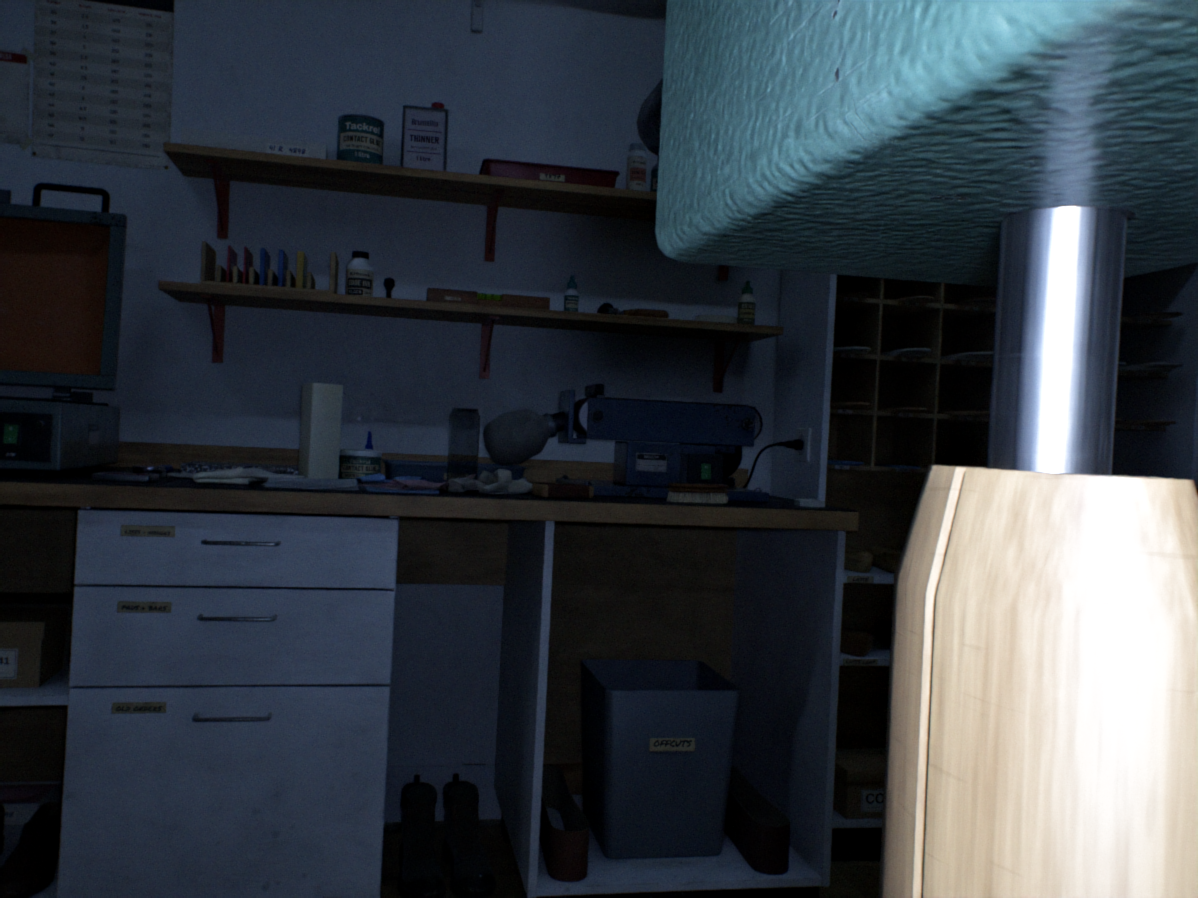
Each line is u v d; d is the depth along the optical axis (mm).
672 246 214
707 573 2763
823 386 2512
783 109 150
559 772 2481
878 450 2869
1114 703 139
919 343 2760
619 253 2745
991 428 169
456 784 2504
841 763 2599
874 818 2572
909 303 2648
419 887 2235
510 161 2470
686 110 201
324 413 2213
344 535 1954
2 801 2296
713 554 2765
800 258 211
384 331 2630
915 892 166
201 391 2548
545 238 2705
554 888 2068
